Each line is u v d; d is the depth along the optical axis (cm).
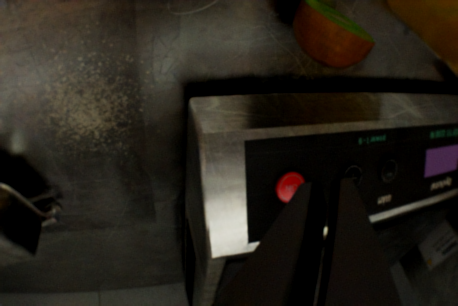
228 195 20.7
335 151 22.3
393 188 24.6
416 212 27.0
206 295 27.9
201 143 19.8
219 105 21.7
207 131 19.8
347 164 22.7
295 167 21.6
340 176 22.6
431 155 25.4
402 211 25.6
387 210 24.9
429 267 39.5
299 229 5.5
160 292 52.2
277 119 21.4
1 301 44.2
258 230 21.7
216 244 21.1
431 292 38.5
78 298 48.7
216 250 21.2
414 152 24.7
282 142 21.0
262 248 5.4
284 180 21.2
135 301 50.3
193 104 21.6
